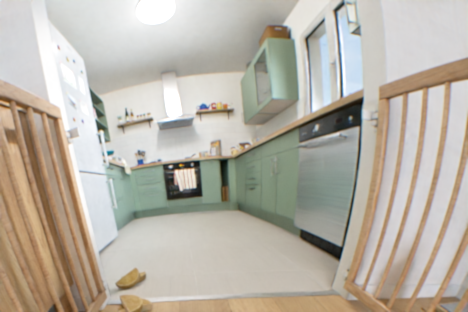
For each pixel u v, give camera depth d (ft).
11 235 1.123
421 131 0.545
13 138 1.303
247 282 2.748
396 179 0.934
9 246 1.454
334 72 2.329
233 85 6.881
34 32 0.873
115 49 4.614
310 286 2.388
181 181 8.953
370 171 1.225
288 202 4.342
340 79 2.332
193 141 9.174
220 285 2.788
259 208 6.427
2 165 1.258
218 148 8.483
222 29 3.605
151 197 9.929
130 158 10.261
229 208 9.724
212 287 2.773
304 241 4.142
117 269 4.001
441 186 0.872
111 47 4.465
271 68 3.716
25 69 1.108
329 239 2.985
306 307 2.023
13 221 1.473
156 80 7.314
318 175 2.858
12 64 1.062
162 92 7.747
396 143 0.894
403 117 0.628
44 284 1.933
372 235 1.488
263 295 2.379
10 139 1.274
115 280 3.524
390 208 1.089
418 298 1.621
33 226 1.733
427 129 0.658
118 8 2.697
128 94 7.996
